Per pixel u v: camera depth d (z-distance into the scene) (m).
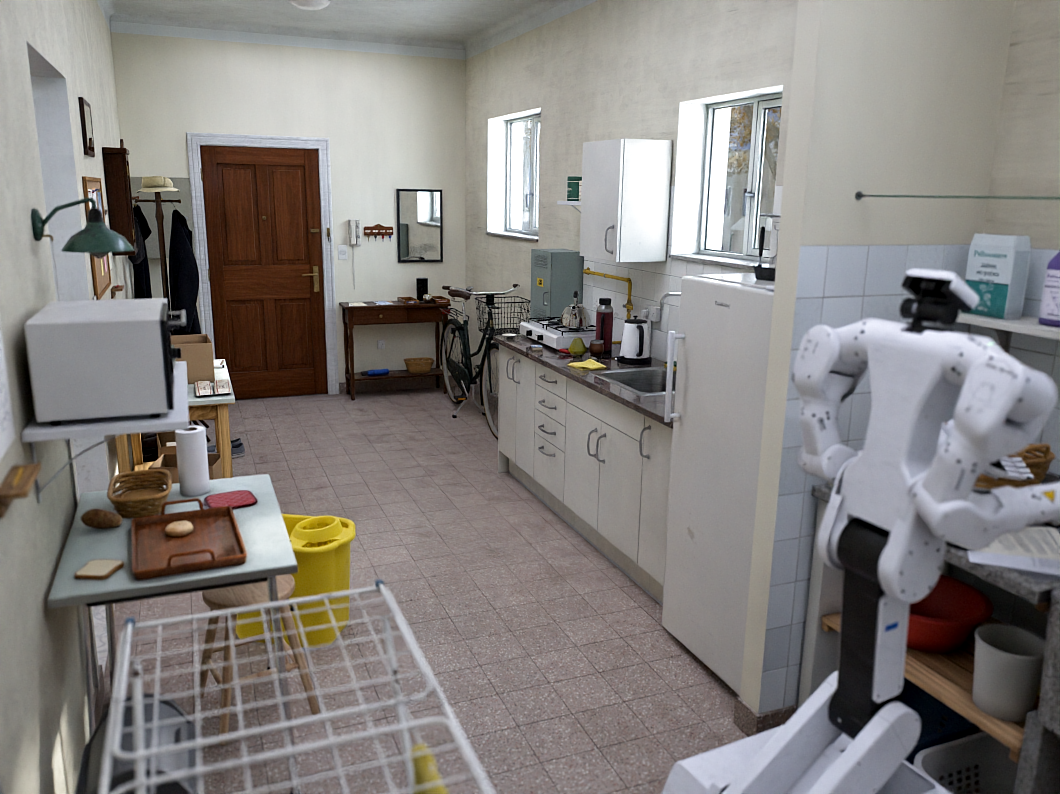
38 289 2.364
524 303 6.320
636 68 4.549
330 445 5.911
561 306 5.333
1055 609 1.879
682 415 3.164
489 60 6.633
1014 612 2.646
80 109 3.738
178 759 1.976
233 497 2.735
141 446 4.735
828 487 2.571
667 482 3.438
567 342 4.707
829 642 2.707
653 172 4.250
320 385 7.342
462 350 6.952
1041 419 1.602
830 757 2.022
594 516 4.108
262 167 6.775
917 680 2.319
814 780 2.000
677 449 3.215
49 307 2.206
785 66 3.445
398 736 2.770
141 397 2.070
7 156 2.079
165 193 6.375
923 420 1.765
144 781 1.222
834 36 2.288
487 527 4.512
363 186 7.100
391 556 4.133
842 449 1.971
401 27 6.508
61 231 3.462
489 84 6.673
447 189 7.371
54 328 1.966
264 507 2.682
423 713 2.894
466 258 7.546
